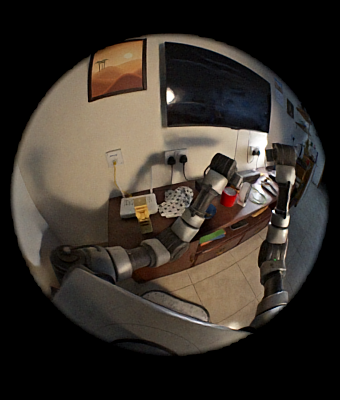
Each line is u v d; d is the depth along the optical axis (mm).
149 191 823
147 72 417
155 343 53
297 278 524
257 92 542
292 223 1119
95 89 377
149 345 50
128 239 552
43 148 416
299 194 1248
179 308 500
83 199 732
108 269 210
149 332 67
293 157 213
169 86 459
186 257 701
